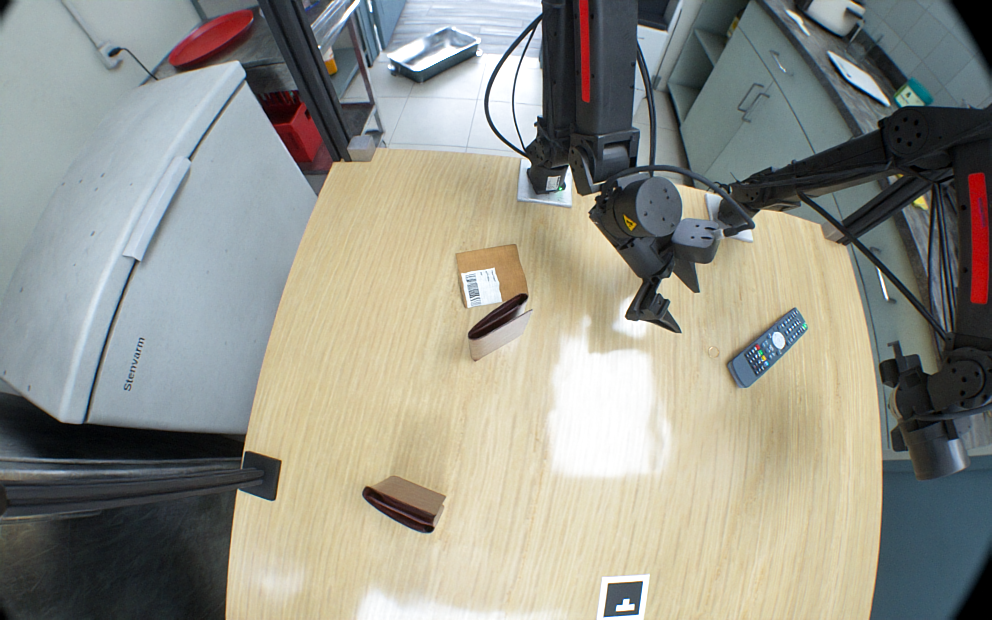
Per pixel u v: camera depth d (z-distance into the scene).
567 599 0.362
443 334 0.484
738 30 0.949
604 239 0.536
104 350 0.445
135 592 0.376
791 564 0.352
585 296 0.502
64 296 0.413
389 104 1.712
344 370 0.466
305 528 0.391
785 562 0.354
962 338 0.155
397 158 0.595
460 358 0.472
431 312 0.495
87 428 0.528
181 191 0.581
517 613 0.357
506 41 1.946
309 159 1.172
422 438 0.436
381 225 0.545
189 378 0.669
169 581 0.467
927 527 0.510
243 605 0.344
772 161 0.878
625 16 0.246
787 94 0.763
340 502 0.405
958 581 0.331
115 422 0.461
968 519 0.381
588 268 0.518
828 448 0.410
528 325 0.488
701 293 0.505
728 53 1.045
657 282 0.399
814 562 0.347
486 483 0.417
